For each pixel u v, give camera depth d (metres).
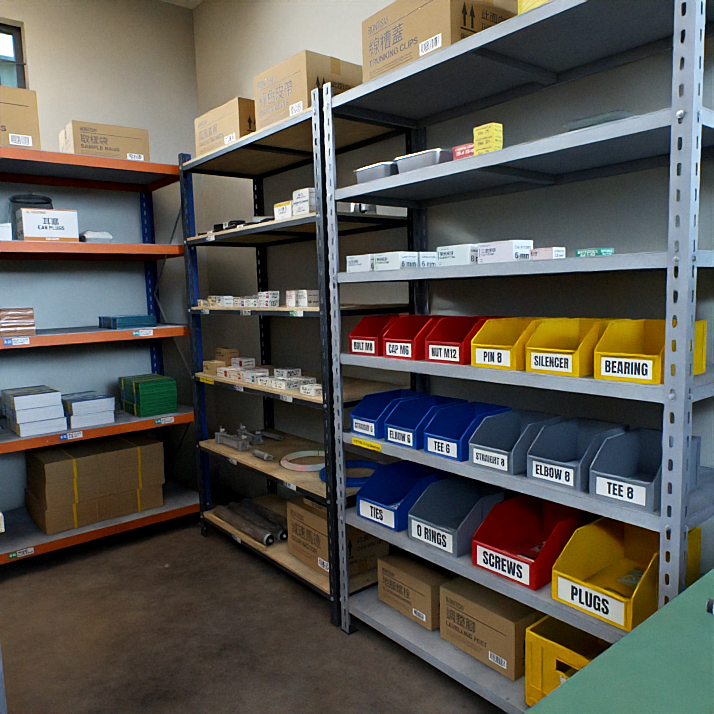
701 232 1.597
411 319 2.028
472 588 1.937
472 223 2.186
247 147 2.558
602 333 1.480
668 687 0.569
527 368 1.540
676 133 1.189
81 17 3.326
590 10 1.422
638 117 1.248
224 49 3.457
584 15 1.448
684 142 1.180
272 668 2.041
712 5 1.415
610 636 1.406
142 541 3.131
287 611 2.403
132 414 3.205
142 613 2.420
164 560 2.899
